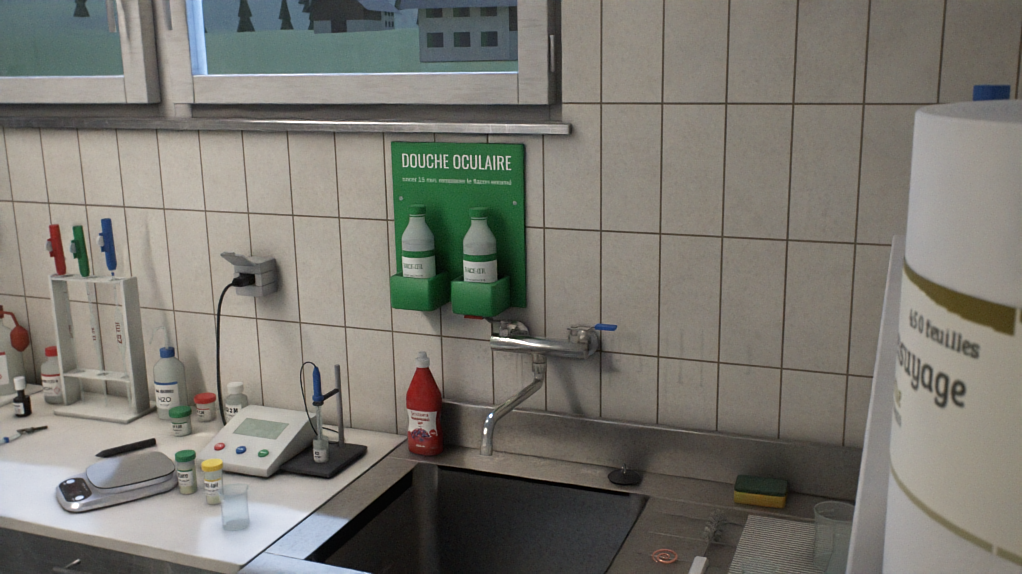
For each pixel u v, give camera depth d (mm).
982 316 331
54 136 2471
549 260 2056
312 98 2202
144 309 2484
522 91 2020
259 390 2406
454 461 2123
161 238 2416
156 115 2429
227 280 2371
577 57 1943
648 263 1980
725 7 1822
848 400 1893
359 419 2317
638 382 2042
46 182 2513
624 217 1978
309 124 2173
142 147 2378
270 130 2215
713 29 1838
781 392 1937
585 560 2031
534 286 2081
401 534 2068
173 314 2454
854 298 1849
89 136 2430
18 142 2519
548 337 2025
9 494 2003
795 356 1912
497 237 2079
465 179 2077
